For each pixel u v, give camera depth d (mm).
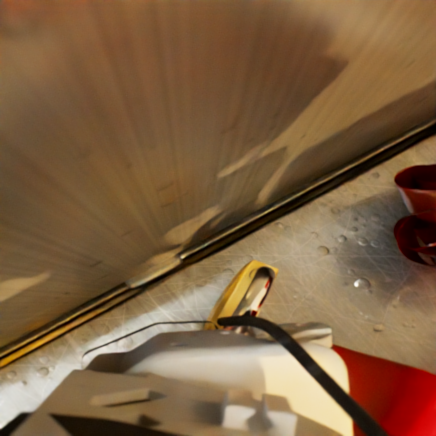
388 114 189
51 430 82
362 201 280
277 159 156
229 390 101
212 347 123
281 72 83
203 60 63
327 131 156
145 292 264
